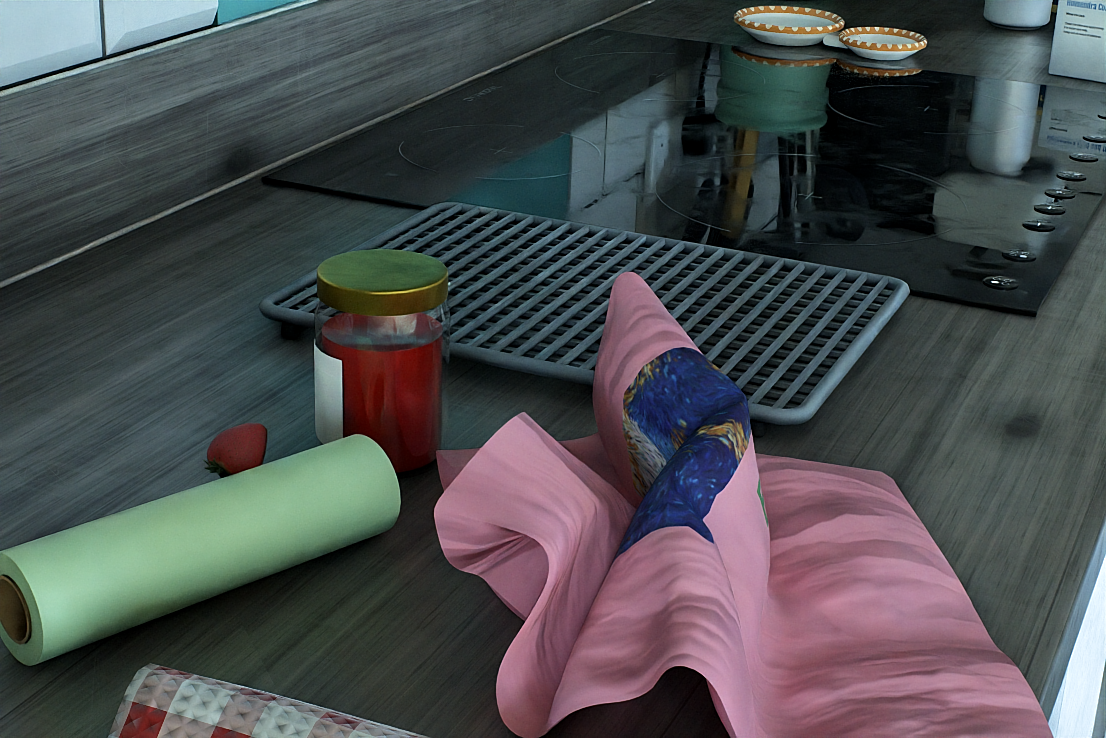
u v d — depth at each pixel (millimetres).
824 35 1660
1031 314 1009
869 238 1121
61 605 620
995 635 680
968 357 949
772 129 1366
